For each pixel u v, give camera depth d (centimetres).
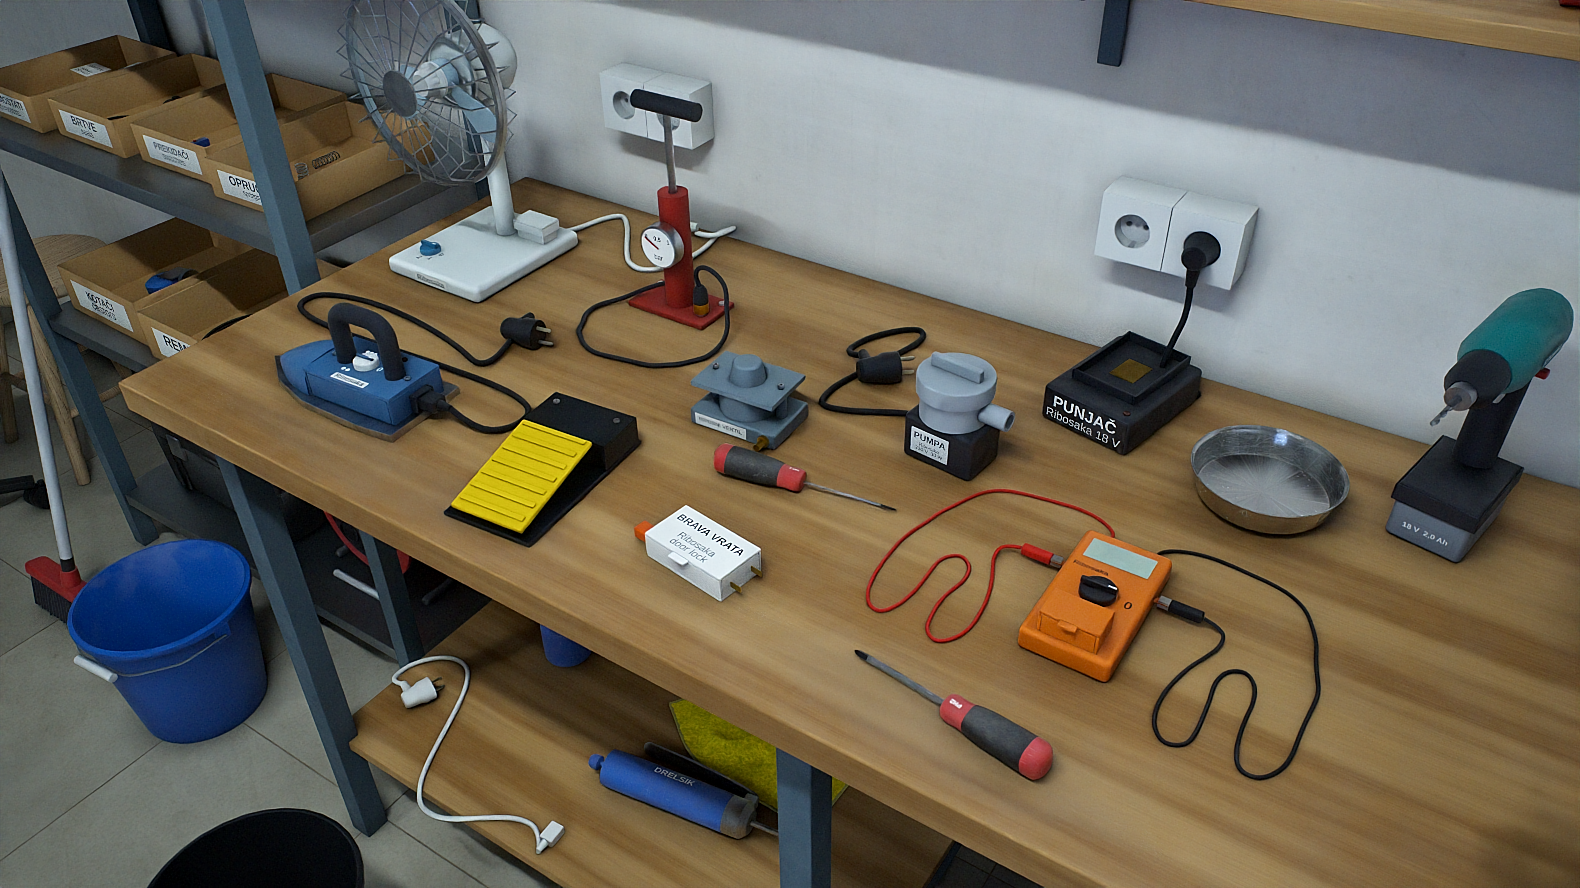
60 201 287.8
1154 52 124.5
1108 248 133.3
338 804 201.2
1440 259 119.1
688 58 159.2
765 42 151.0
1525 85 107.6
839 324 150.6
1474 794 92.5
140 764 208.5
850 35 143.7
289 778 205.7
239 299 221.5
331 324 133.1
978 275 150.9
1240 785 93.5
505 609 207.3
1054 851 88.9
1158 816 91.3
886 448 129.5
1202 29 120.7
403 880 189.4
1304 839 89.5
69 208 287.0
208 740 212.6
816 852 120.7
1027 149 138.3
